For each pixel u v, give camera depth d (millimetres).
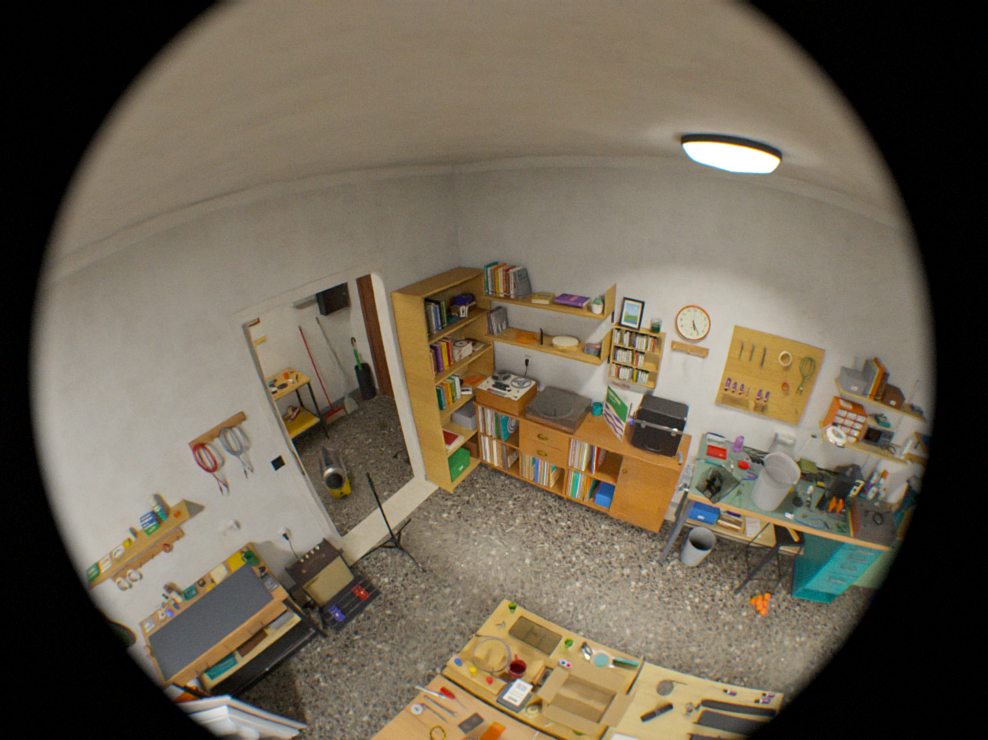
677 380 2356
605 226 2204
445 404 2994
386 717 1417
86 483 913
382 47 313
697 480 1971
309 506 2291
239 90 304
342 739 1211
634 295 2301
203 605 1361
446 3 220
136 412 1199
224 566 1650
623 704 911
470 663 1228
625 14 222
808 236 1379
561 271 2560
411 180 2380
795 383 1749
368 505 3137
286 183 1592
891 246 962
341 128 742
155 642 987
